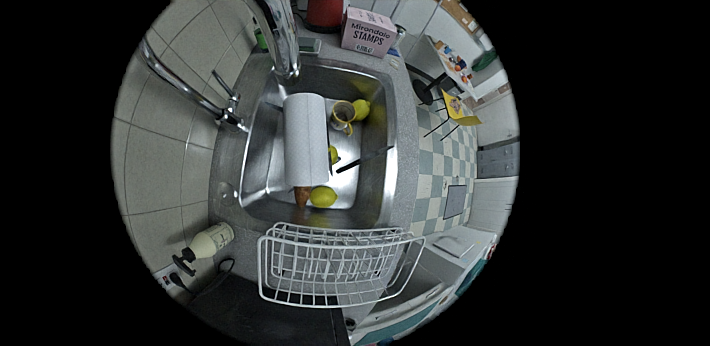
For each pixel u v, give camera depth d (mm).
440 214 1129
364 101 429
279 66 84
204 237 168
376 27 249
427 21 588
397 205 291
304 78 420
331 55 363
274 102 431
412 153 316
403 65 375
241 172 293
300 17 411
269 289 219
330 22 338
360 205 404
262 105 350
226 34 212
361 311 211
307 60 353
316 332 84
